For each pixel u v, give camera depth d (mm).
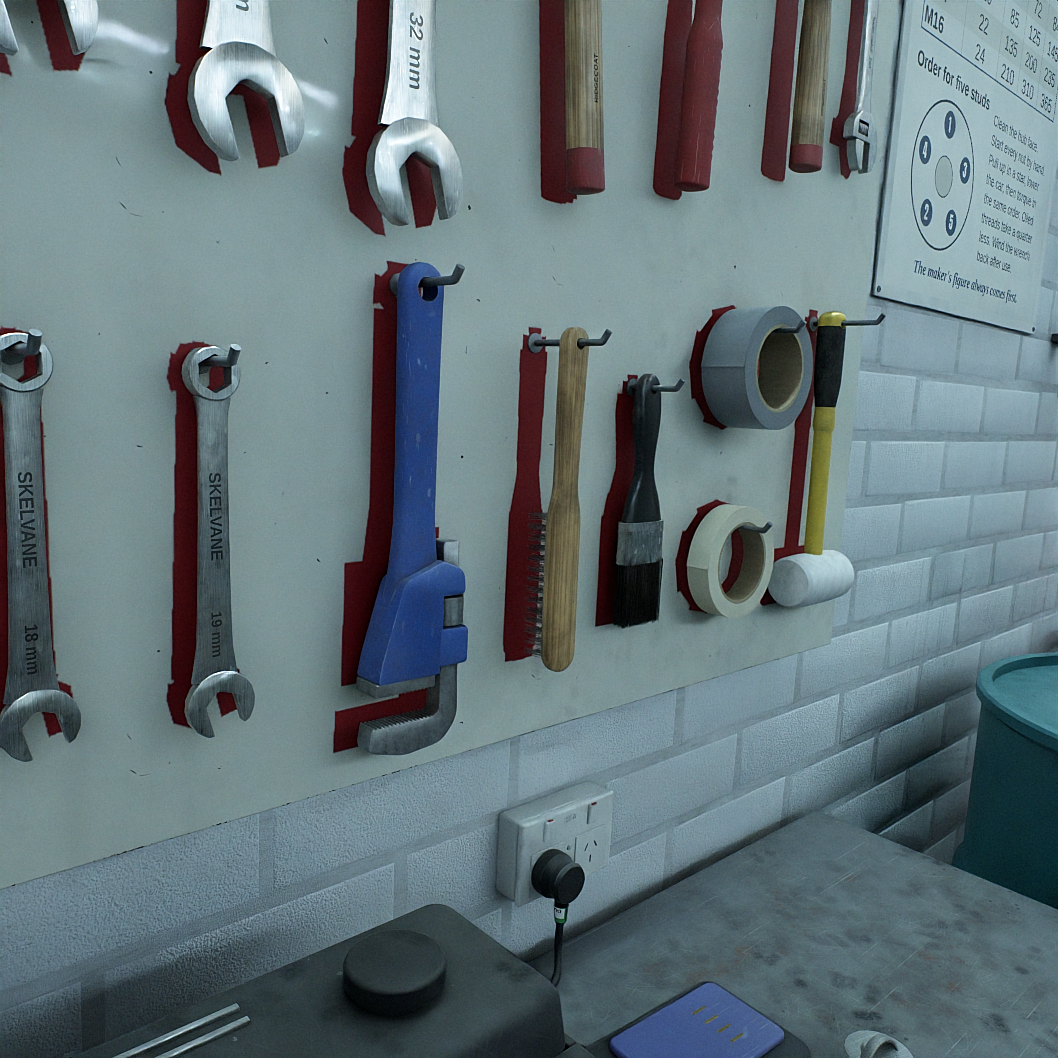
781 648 1036
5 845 501
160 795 558
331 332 591
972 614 1495
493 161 659
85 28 442
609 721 893
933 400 1280
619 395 787
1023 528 1601
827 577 969
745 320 822
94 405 499
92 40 445
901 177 1114
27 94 456
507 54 654
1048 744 1060
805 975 815
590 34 652
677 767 984
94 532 509
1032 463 1581
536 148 685
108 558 516
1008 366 1445
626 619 792
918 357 1228
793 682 1128
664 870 998
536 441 728
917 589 1336
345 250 589
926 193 1163
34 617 472
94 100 477
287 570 594
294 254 566
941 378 1289
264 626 589
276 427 574
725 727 1039
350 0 566
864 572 1214
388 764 675
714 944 855
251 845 642
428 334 599
